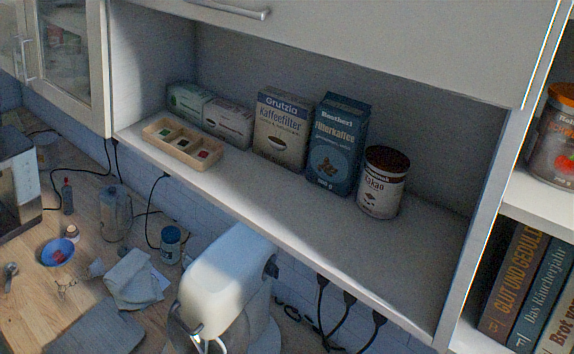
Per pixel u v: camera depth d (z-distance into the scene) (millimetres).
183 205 1417
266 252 947
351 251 691
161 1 759
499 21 408
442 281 640
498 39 412
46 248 1313
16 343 1057
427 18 453
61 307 1154
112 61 964
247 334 947
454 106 749
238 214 773
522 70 404
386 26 486
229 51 1104
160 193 1501
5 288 1185
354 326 1022
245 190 833
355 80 872
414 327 571
